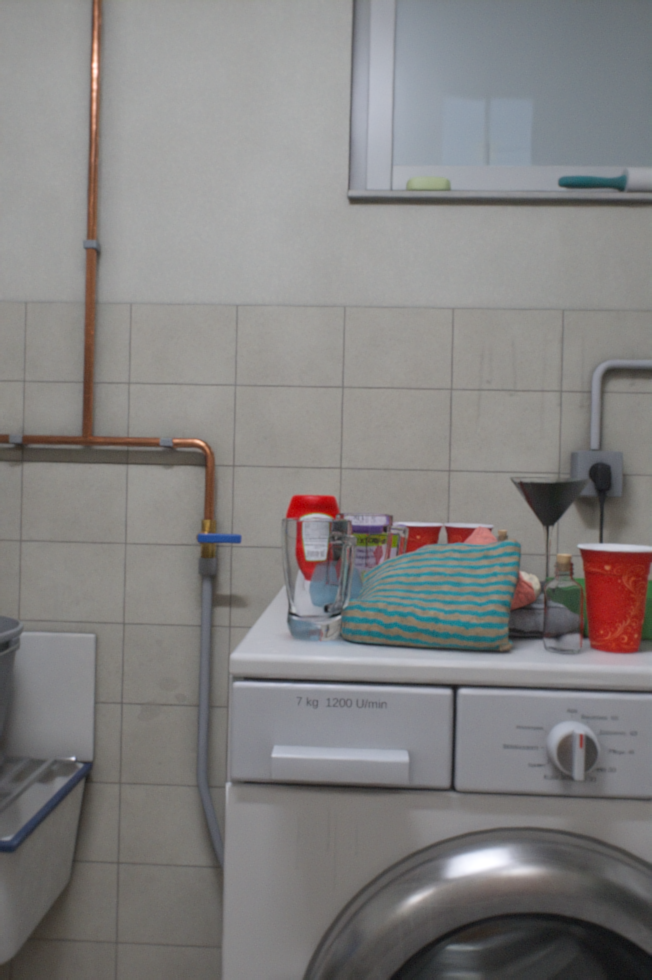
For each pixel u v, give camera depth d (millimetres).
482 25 1485
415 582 844
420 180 1417
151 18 1451
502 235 1426
